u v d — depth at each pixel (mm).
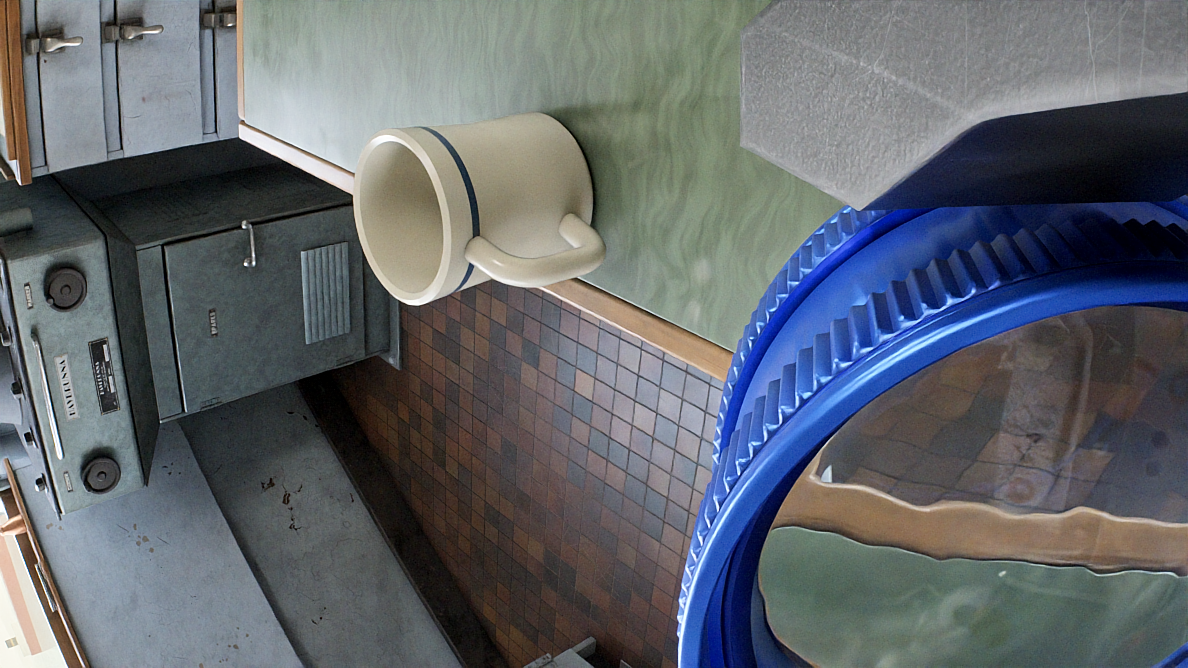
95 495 1785
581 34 419
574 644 2129
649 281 429
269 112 686
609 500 1887
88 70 1575
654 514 1794
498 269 382
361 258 2198
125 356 1744
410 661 2312
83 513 2069
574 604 2083
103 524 2079
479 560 2353
